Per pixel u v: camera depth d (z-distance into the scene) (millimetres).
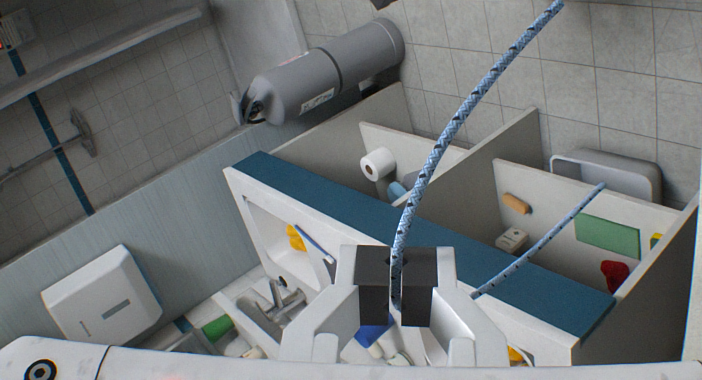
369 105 2349
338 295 149
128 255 1885
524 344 1100
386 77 2489
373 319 161
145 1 3147
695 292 652
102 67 3087
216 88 3574
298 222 1704
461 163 1733
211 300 2222
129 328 1911
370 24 2262
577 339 1003
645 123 1607
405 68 2358
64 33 2902
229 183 2045
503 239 1850
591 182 1882
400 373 121
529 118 1901
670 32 1403
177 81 3399
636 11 1452
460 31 2013
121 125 3243
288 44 2922
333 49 2135
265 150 2249
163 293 2110
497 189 1873
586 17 1588
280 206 1755
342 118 2279
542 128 1943
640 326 1207
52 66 2690
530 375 119
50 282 1819
